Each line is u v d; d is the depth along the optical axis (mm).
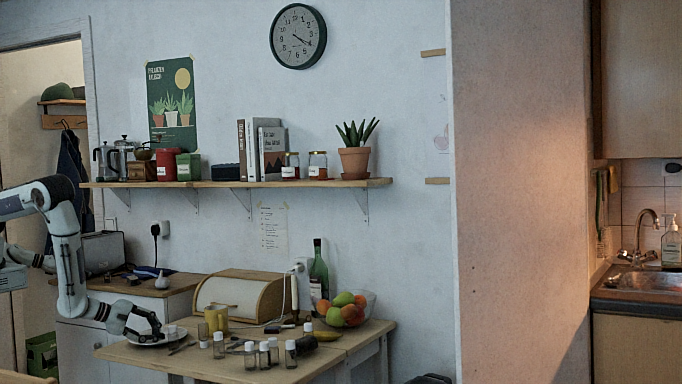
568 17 1897
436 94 2198
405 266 2324
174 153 2733
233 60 2653
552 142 1878
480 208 1725
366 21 2321
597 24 2192
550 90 1864
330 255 2488
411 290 2320
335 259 2478
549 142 1871
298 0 2463
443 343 2273
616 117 2168
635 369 1985
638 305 1946
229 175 2535
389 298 2370
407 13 2236
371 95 2336
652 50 2095
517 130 1794
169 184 2653
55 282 2811
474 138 1703
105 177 2917
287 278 2507
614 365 2016
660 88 2093
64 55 4148
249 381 1805
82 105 4196
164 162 2722
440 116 2197
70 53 4186
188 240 2874
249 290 2433
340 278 2473
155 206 2963
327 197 2472
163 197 2932
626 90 2145
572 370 1968
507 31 1757
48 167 4048
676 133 2080
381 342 2310
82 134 4263
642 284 2356
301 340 1978
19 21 3366
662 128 2099
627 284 2331
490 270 1755
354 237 2425
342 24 2373
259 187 2640
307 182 2272
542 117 1850
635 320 1973
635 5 2110
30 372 3802
